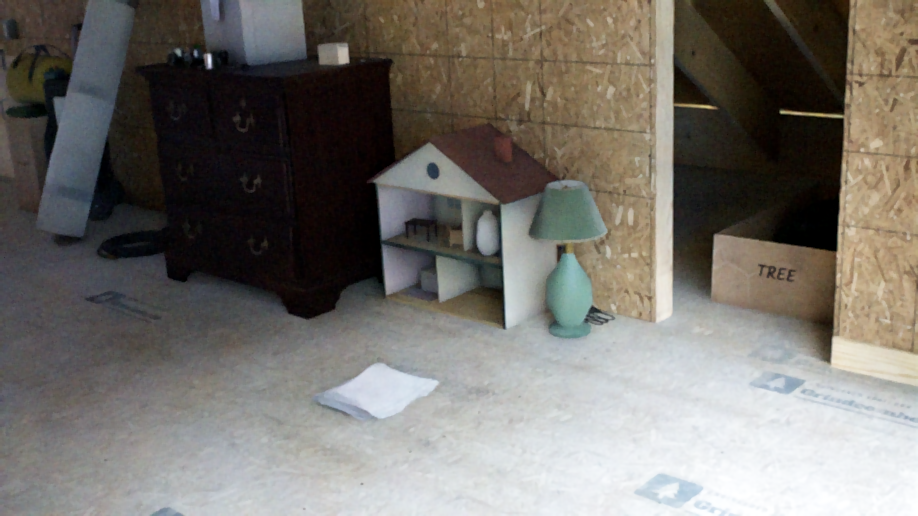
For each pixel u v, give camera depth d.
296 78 3.393
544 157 3.516
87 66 4.664
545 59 3.412
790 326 3.304
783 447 2.554
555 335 3.326
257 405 2.951
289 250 3.571
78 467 2.651
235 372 3.189
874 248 2.841
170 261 4.098
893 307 2.847
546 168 3.522
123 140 5.276
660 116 3.211
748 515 2.271
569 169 3.459
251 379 3.130
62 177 4.654
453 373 3.092
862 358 2.922
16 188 5.923
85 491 2.530
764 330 3.284
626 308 3.447
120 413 2.949
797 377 2.936
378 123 3.727
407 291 3.798
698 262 3.974
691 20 4.422
